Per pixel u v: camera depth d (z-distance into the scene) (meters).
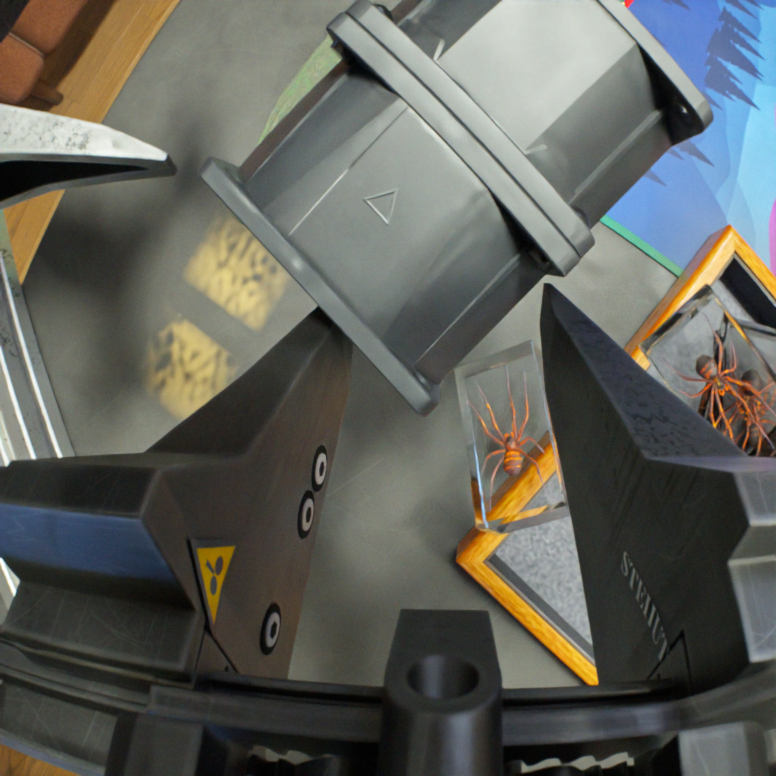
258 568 0.084
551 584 0.288
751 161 0.264
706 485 0.057
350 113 0.094
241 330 0.308
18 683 0.067
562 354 0.105
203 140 0.305
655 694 0.063
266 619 0.088
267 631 0.088
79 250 0.319
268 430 0.084
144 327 0.316
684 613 0.061
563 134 0.091
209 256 0.308
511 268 0.102
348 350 0.122
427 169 0.093
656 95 0.091
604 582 0.091
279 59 0.296
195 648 0.063
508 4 0.085
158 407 0.317
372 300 0.099
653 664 0.070
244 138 0.302
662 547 0.069
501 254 0.100
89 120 1.080
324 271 0.098
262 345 0.307
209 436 0.081
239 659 0.077
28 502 0.054
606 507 0.089
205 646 0.066
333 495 0.306
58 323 0.324
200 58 0.302
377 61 0.089
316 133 0.096
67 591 0.066
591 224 0.109
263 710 0.053
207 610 0.067
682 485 0.063
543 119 0.089
